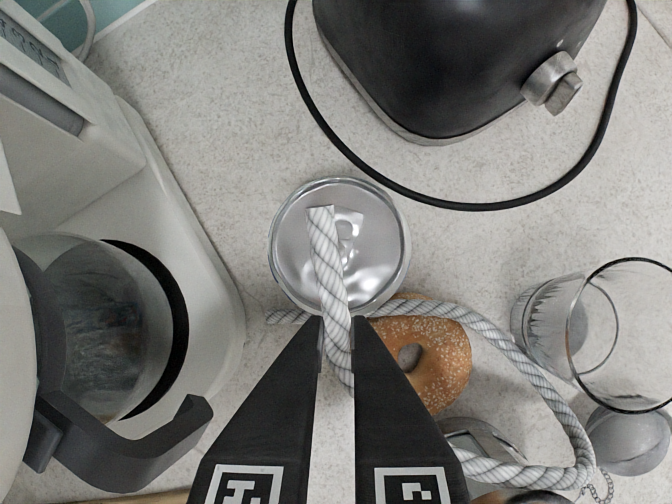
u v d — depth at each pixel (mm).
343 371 162
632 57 304
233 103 312
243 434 107
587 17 207
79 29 304
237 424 111
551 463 280
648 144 298
